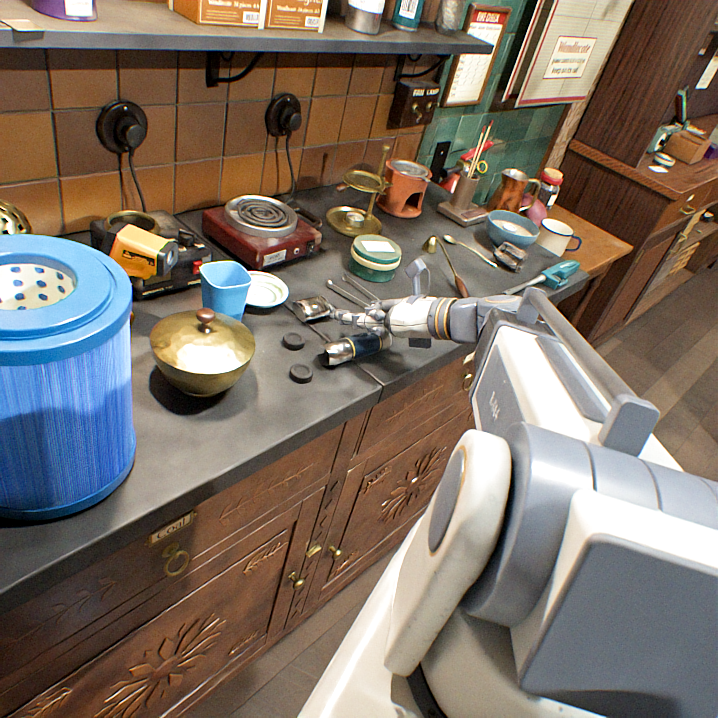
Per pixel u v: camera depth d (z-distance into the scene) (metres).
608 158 2.149
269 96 1.116
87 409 0.543
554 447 0.286
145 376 0.792
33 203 0.917
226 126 1.086
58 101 0.857
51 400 0.513
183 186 1.096
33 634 0.670
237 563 0.976
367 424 1.011
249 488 0.838
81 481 0.596
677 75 1.931
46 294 0.576
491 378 0.522
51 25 0.680
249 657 1.327
